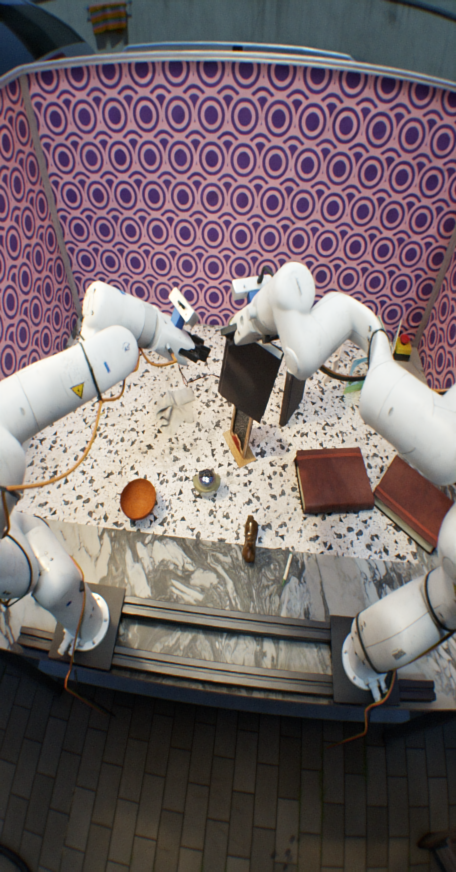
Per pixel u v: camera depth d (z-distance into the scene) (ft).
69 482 4.112
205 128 3.879
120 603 3.278
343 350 5.283
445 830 4.083
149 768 4.895
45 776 4.766
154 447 4.371
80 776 4.800
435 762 4.849
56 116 3.881
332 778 4.825
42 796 4.627
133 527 3.834
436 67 13.937
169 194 4.392
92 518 3.883
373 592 3.487
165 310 5.490
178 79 3.585
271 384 2.967
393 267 4.660
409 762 4.878
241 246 4.732
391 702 2.849
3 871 4.000
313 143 3.857
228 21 14.199
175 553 3.691
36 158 4.129
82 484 4.100
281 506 3.970
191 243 4.776
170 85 3.628
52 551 2.454
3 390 1.722
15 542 2.142
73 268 5.174
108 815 4.566
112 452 4.330
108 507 3.953
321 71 3.403
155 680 3.089
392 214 4.231
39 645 3.083
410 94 3.401
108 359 1.971
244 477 4.159
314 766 4.912
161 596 3.468
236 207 4.417
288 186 4.190
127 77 3.599
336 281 4.895
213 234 4.668
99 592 3.326
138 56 3.415
